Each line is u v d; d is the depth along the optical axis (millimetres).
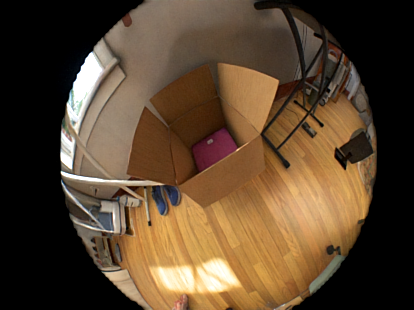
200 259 331
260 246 307
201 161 467
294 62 418
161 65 231
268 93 157
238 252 319
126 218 537
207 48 254
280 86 598
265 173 470
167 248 381
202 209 468
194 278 266
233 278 244
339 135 364
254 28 202
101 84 104
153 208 534
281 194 396
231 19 158
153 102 285
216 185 276
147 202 561
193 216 460
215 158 462
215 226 411
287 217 333
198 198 281
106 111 192
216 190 287
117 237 437
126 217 542
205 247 364
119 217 436
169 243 398
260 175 474
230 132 550
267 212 379
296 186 384
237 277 243
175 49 208
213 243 368
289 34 207
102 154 280
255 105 214
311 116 523
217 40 236
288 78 559
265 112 193
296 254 215
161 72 253
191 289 218
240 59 344
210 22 158
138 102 282
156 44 155
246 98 234
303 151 448
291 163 446
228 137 493
